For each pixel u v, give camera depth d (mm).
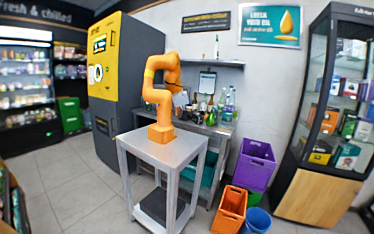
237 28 1164
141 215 862
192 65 1503
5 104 1155
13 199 602
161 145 666
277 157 1198
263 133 1242
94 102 1398
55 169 1283
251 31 1097
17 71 1262
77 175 1295
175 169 497
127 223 887
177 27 1493
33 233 545
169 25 1542
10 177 702
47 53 1778
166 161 533
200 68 1462
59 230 657
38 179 1048
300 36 877
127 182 806
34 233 548
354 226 606
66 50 1995
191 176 1260
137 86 1356
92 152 1825
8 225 334
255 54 1139
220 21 1212
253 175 941
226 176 1537
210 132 900
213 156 1403
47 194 920
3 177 581
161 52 1577
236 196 1012
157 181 1135
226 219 787
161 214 807
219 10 1203
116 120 1200
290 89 1036
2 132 1067
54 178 1144
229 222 779
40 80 1782
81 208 911
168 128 710
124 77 1182
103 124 1365
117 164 1385
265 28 1024
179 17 1450
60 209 829
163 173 1371
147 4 1624
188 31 1416
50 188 1000
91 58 1288
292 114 1064
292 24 889
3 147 1079
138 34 1196
